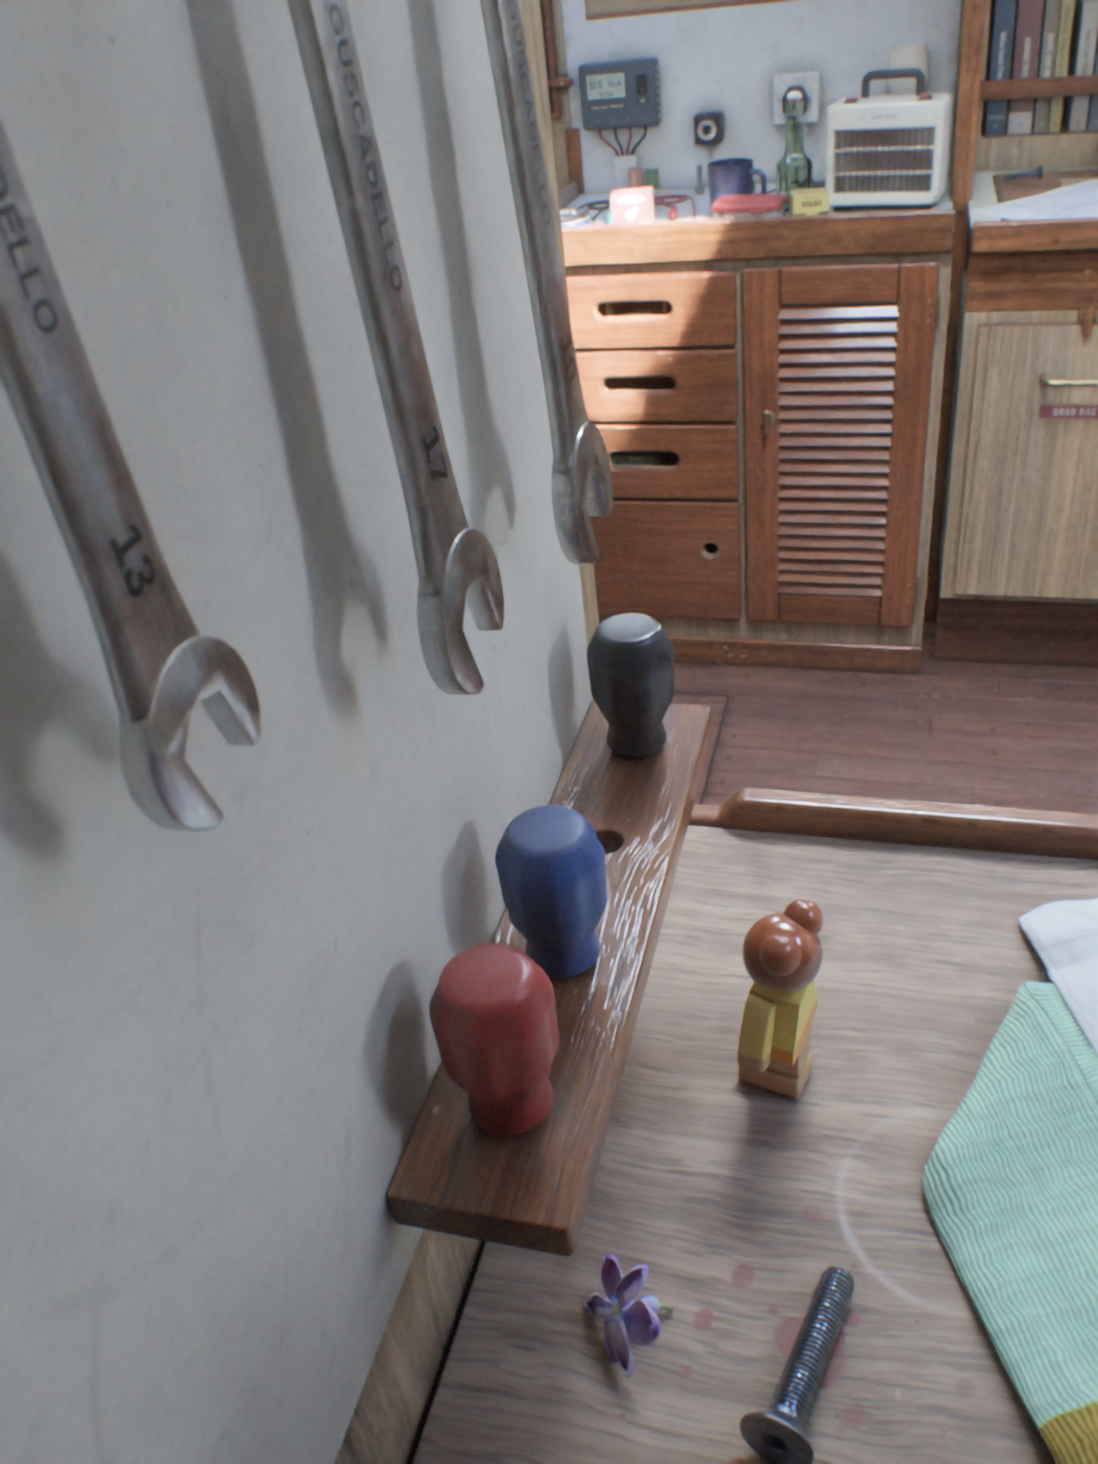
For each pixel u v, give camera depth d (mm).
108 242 184
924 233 1813
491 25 285
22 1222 179
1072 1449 345
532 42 406
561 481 346
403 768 314
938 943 531
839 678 2294
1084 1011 478
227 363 219
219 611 223
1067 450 1948
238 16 214
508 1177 320
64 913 185
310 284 248
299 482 249
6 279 135
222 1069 234
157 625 165
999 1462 353
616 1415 378
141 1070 207
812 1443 364
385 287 227
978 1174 422
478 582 279
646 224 1919
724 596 2281
